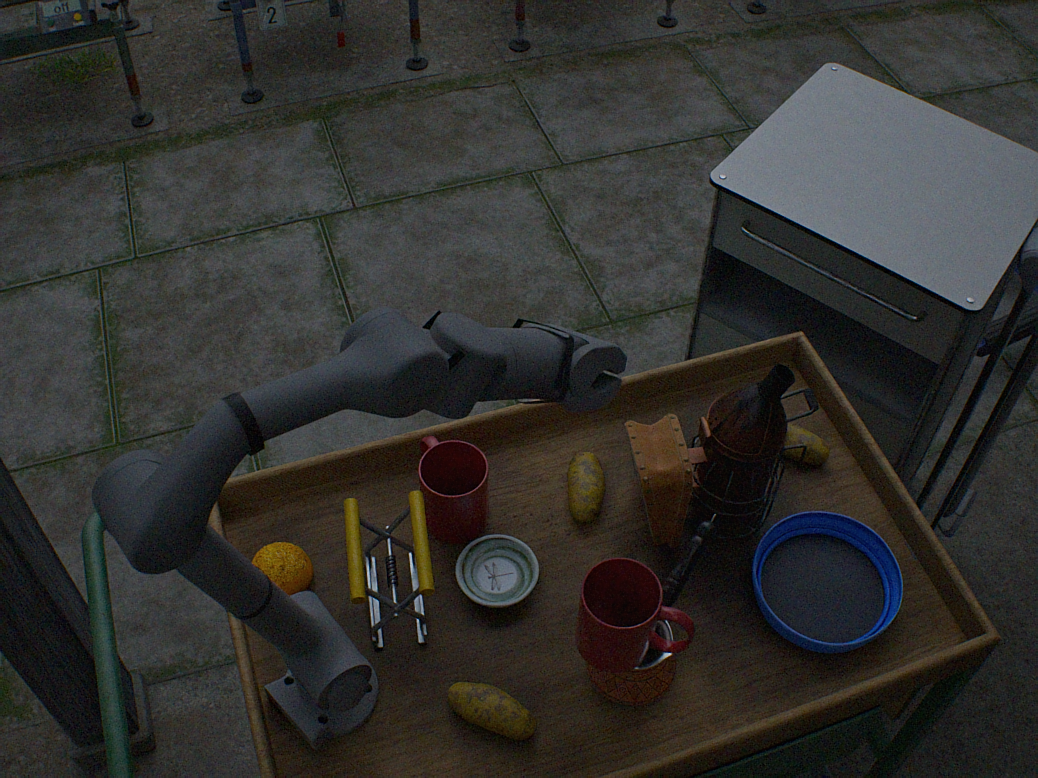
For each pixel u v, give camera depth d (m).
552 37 3.447
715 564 1.275
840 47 3.465
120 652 2.042
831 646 1.170
